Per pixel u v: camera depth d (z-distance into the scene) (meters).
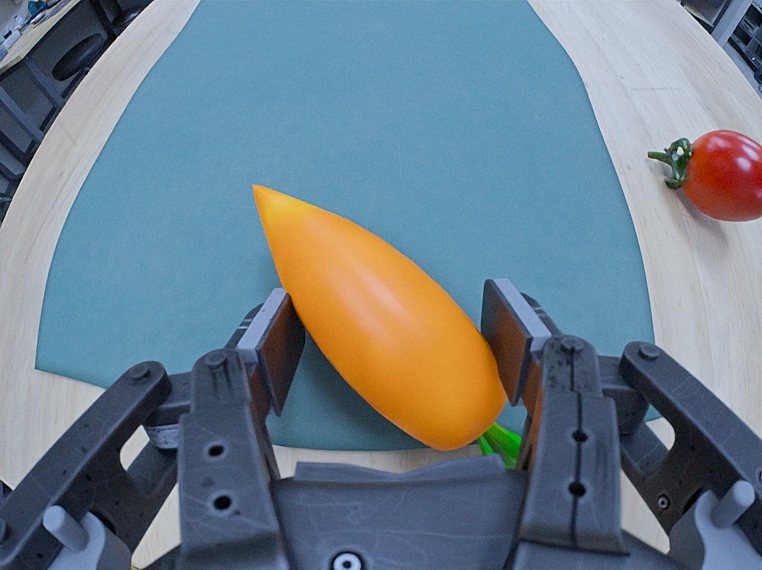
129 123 0.175
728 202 0.117
